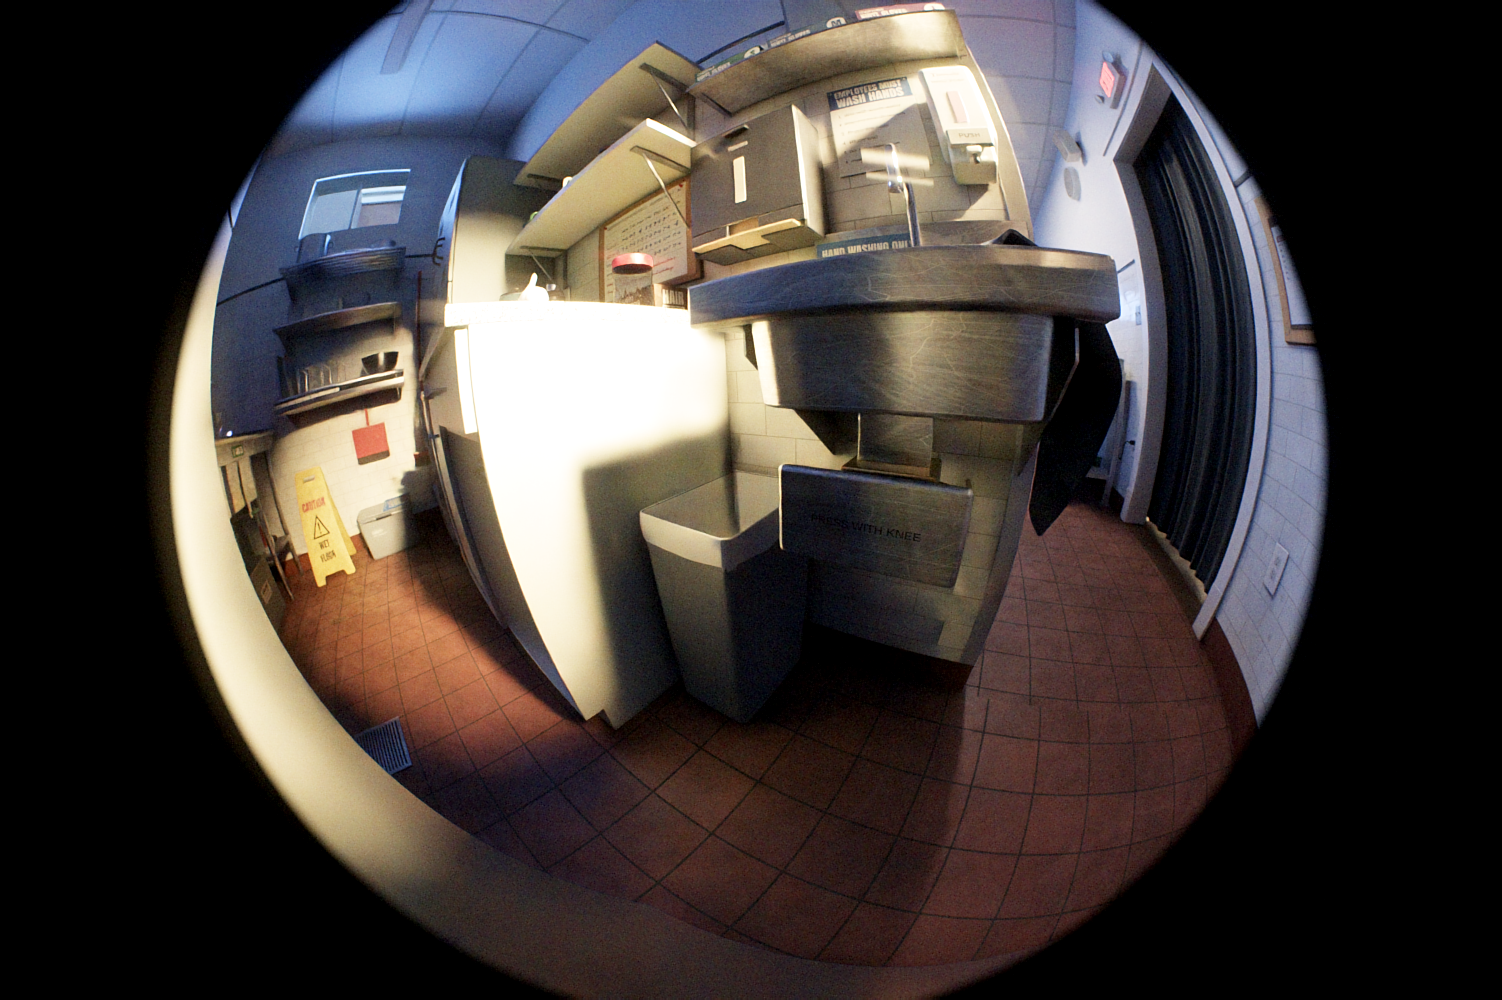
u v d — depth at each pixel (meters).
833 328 0.301
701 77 0.475
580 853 0.288
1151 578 0.730
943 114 0.315
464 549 0.947
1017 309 0.188
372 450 1.282
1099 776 0.238
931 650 0.669
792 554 0.685
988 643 0.774
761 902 0.229
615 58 0.732
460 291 0.895
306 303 0.696
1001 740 0.466
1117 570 0.872
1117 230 0.957
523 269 1.084
